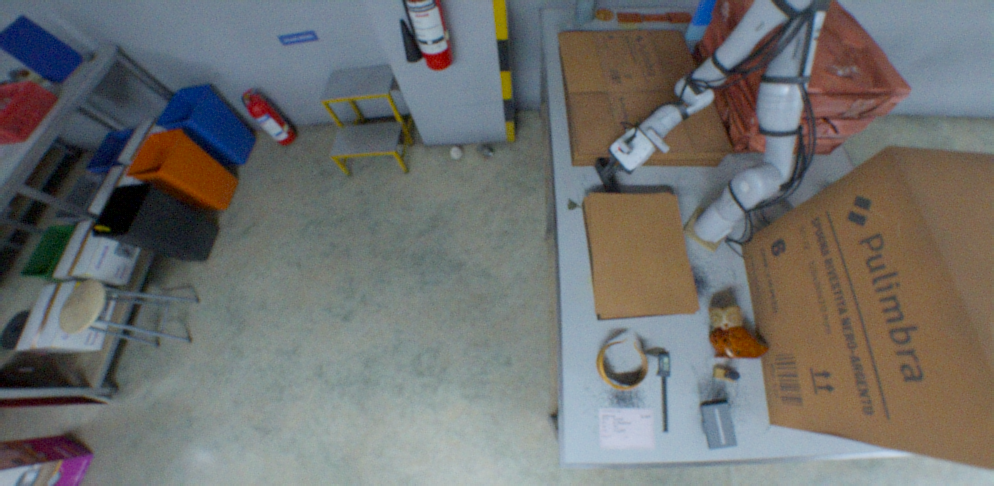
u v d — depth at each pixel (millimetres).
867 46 882
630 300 892
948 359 408
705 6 1254
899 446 460
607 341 912
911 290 469
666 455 776
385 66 1949
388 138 2019
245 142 2381
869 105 844
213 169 2096
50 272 1772
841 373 588
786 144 667
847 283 594
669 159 1099
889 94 816
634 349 895
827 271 646
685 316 917
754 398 806
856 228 580
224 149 2198
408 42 1401
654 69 1215
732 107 1087
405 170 2167
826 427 610
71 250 1727
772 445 755
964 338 390
